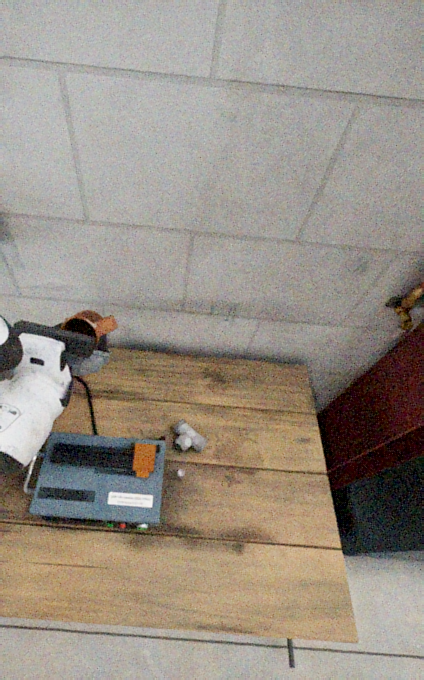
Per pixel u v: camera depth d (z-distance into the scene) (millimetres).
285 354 858
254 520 648
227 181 486
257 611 570
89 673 1164
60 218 558
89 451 612
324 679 1195
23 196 528
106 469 604
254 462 711
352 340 789
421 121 407
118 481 594
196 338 825
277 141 436
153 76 387
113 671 1171
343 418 993
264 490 681
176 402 783
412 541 968
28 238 598
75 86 400
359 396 922
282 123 419
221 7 336
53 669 1164
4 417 373
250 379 825
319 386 991
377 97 390
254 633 553
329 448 1059
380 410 828
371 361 859
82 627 1231
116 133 441
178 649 1215
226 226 550
